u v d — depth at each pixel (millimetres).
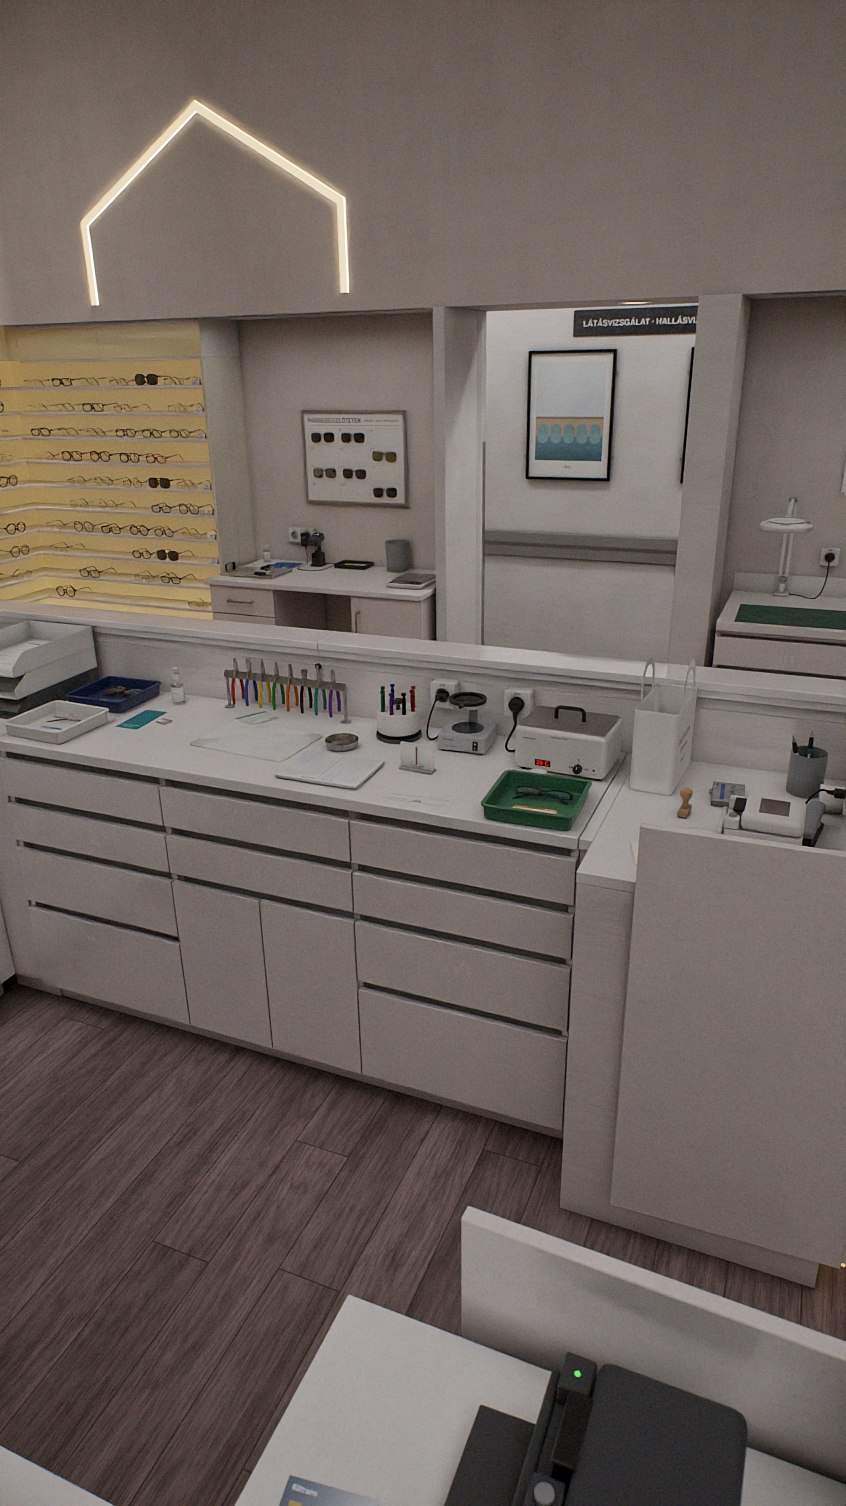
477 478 4451
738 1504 723
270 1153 2397
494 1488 821
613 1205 2108
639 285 3554
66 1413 1808
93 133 4177
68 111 4186
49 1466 1721
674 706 2346
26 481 5177
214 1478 1698
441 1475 865
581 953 1949
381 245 3868
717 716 2331
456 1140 2427
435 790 2256
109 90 4079
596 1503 720
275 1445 891
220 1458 1729
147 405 4759
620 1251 2116
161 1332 1957
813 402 3793
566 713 2387
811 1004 1759
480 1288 980
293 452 4758
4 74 4241
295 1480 862
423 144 3670
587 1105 2085
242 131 3921
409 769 2363
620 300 3669
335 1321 1006
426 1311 1990
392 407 4476
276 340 4581
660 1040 1906
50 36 4096
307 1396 933
